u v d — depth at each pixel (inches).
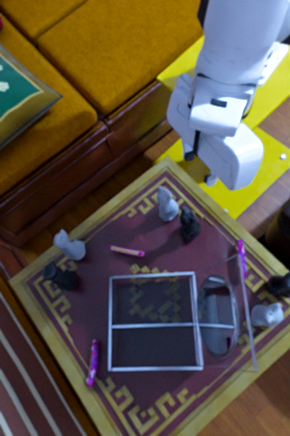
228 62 15.86
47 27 51.90
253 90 17.34
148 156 61.20
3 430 32.75
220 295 21.90
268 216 53.81
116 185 60.20
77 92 47.38
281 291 25.85
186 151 23.66
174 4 48.41
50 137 44.27
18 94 41.88
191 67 40.14
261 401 45.47
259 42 14.99
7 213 48.00
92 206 59.52
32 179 45.90
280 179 55.62
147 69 45.76
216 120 16.45
